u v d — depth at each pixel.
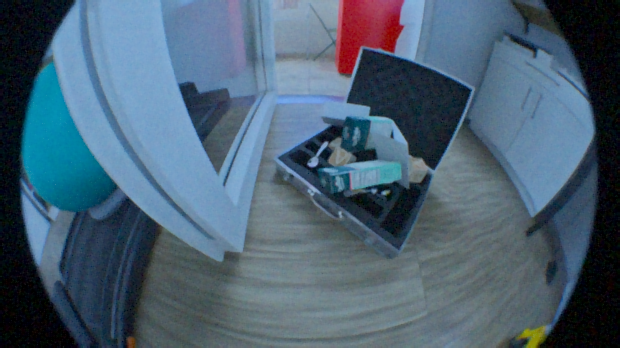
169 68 0.100
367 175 0.319
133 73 0.060
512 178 0.467
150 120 0.092
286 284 0.285
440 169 0.519
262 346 0.186
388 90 0.464
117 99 0.054
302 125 0.683
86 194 0.137
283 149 0.572
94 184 0.160
